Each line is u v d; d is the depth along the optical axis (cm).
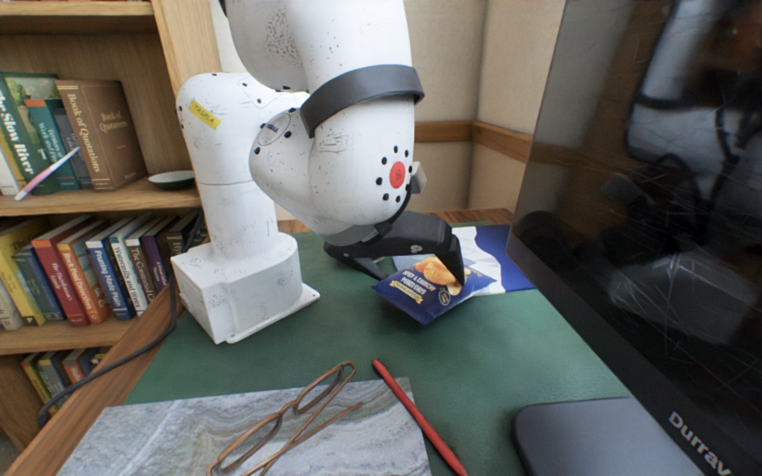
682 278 18.5
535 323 41.9
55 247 81.3
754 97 15.5
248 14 20.2
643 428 27.6
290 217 105.9
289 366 36.2
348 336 40.3
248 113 35.9
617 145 23.3
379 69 18.7
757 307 15.1
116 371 36.0
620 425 27.9
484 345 38.5
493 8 84.6
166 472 26.1
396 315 43.8
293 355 37.6
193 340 40.1
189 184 80.7
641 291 21.0
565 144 28.9
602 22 25.1
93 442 28.4
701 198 17.6
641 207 21.2
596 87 25.5
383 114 20.2
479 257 57.0
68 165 77.9
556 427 27.9
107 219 95.9
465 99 97.7
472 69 94.6
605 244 24.1
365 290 49.1
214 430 29.2
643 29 21.5
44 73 77.5
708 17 17.6
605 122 24.5
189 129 34.9
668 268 19.3
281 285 42.5
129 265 84.5
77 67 82.1
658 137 20.2
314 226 28.0
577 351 37.4
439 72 94.0
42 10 57.9
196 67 70.6
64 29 72.5
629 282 21.9
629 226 22.1
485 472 26.0
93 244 82.7
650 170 20.7
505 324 41.8
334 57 18.0
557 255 29.5
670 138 19.5
